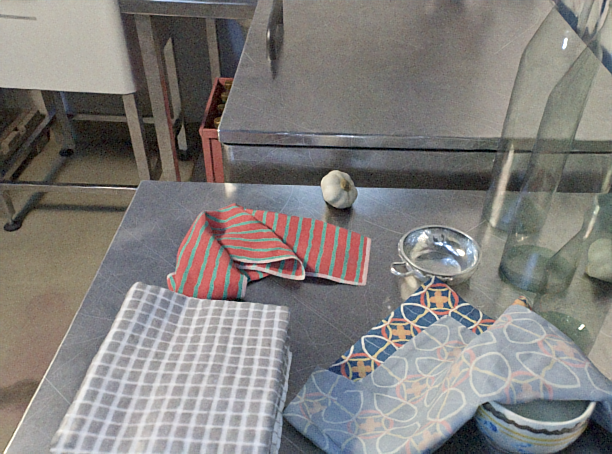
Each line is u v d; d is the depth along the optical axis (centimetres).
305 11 112.6
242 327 49.6
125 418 42.4
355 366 54.3
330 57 95.7
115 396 43.3
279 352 47.5
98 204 221.7
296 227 68.8
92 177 235.8
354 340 56.9
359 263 65.5
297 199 75.3
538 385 43.8
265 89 86.1
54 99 227.8
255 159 78.9
